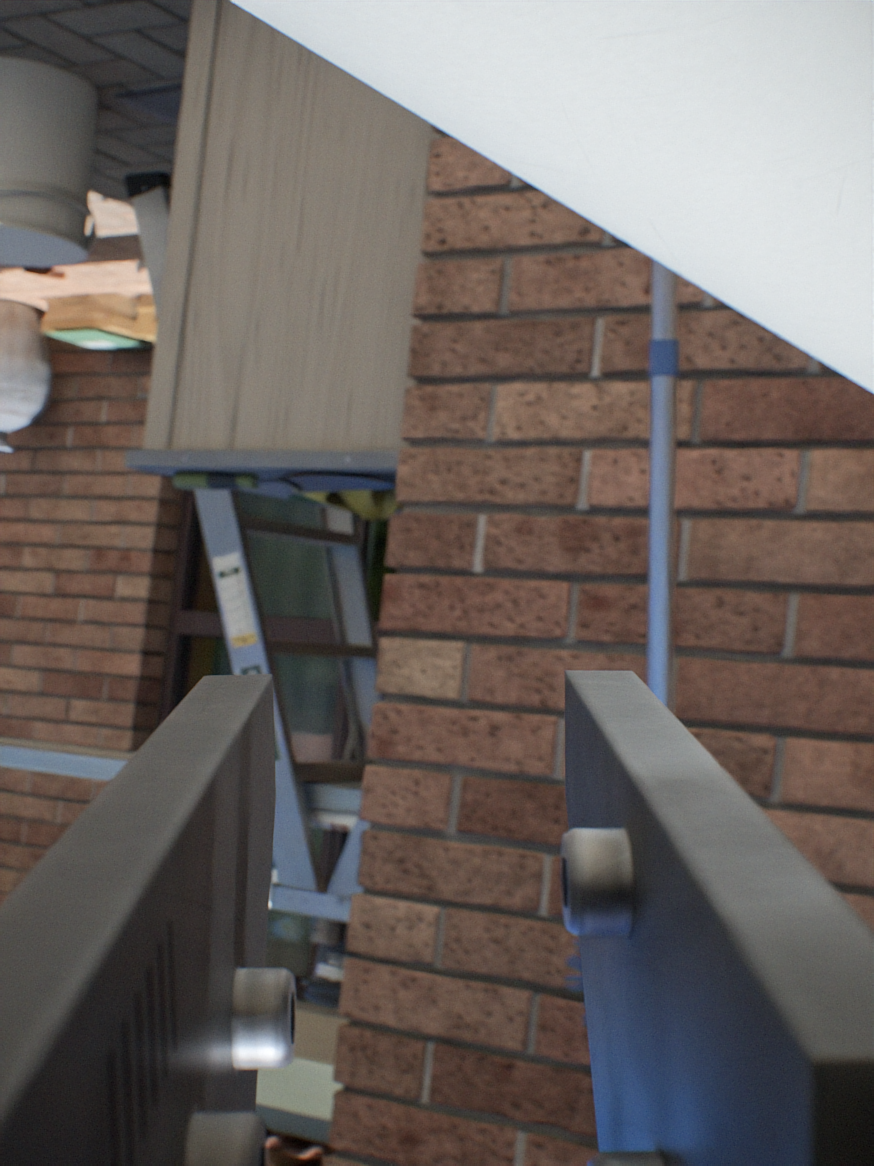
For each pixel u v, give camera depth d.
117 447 4.976
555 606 1.849
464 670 1.901
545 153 0.264
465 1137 1.837
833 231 0.311
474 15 0.211
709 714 1.753
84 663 4.937
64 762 3.556
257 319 2.147
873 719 1.671
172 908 0.067
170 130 3.141
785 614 1.728
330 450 2.050
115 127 3.147
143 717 4.869
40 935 0.055
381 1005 1.900
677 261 0.334
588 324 1.867
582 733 0.103
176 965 0.068
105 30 2.642
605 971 0.092
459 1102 1.845
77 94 2.865
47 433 5.100
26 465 5.127
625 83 0.236
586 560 1.837
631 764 0.082
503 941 1.838
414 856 1.901
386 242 2.066
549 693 1.844
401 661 1.937
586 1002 0.103
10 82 2.792
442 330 1.956
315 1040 4.133
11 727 5.046
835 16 0.245
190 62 2.235
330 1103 3.814
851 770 1.674
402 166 2.066
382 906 1.912
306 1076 3.852
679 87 0.242
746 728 1.741
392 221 2.065
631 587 1.812
